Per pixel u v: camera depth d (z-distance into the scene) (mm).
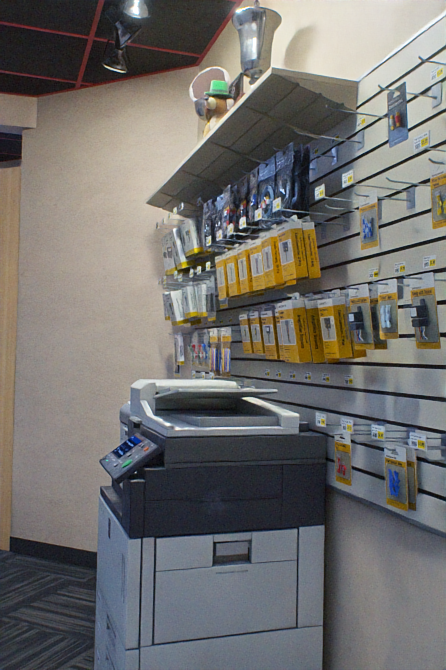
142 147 3894
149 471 1869
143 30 3361
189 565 1900
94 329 3999
